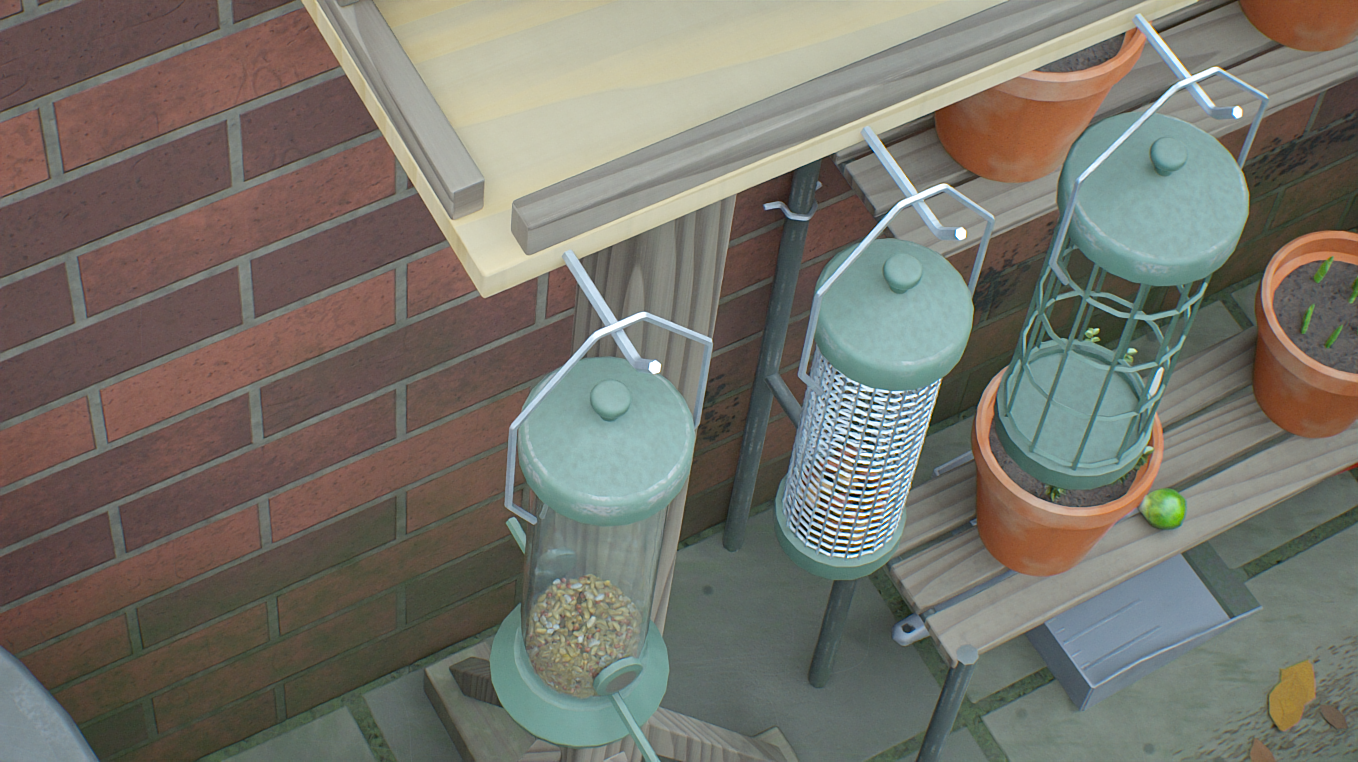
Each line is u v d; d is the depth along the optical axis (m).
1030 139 1.854
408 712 2.341
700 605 2.413
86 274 1.704
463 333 1.985
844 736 2.349
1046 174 1.915
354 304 1.883
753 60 1.236
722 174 1.197
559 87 1.222
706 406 2.268
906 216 1.890
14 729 1.373
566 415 1.215
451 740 2.328
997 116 1.836
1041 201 1.903
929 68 1.216
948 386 2.479
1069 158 1.321
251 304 1.821
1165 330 2.600
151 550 2.001
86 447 1.853
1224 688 2.391
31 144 1.580
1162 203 1.296
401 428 2.046
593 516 1.210
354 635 2.270
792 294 2.124
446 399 2.046
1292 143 2.451
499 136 1.205
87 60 1.549
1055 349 1.495
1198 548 2.466
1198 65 1.980
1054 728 2.362
